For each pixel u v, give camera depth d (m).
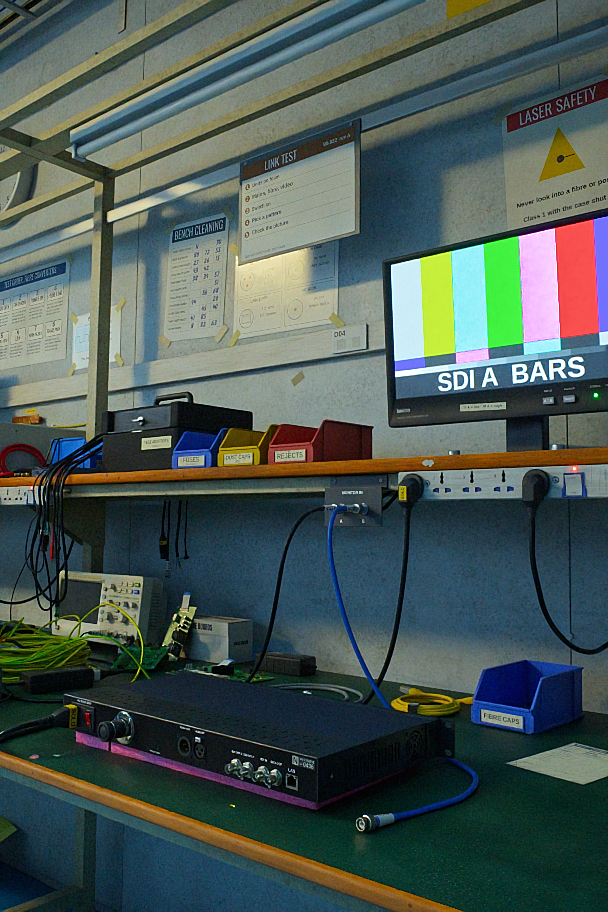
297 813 0.814
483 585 1.456
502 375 1.192
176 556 1.930
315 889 0.735
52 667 1.466
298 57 1.427
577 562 1.351
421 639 1.529
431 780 0.923
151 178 2.142
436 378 1.262
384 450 1.612
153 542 2.032
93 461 1.783
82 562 2.016
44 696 1.344
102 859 2.072
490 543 1.454
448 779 0.927
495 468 1.060
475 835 0.759
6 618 2.433
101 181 2.082
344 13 1.351
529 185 1.453
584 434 1.359
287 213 1.672
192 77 1.571
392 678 1.563
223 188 1.963
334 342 1.684
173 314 2.044
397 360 1.308
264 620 1.780
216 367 1.907
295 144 1.673
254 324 1.862
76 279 2.327
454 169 1.556
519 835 0.759
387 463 1.166
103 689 1.121
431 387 1.268
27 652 1.469
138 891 1.978
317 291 1.750
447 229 1.556
